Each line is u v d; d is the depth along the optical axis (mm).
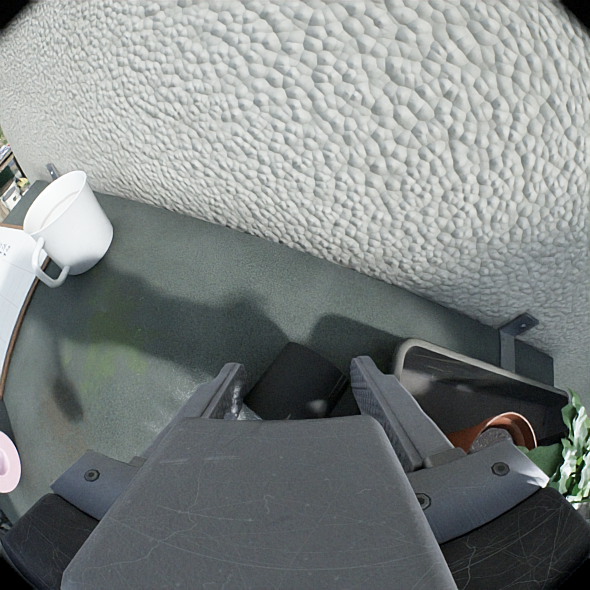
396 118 105
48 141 175
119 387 154
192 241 224
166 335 179
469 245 156
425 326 209
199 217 245
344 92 102
